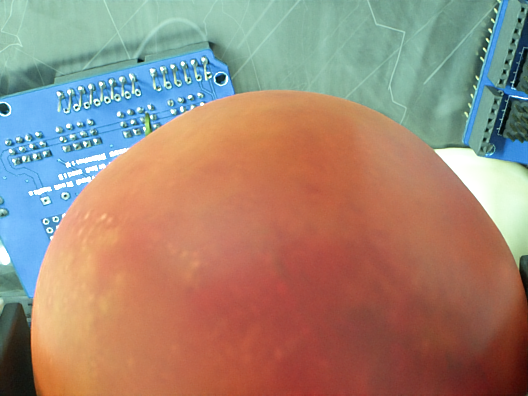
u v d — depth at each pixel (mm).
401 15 261
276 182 94
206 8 249
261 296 91
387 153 101
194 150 98
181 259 92
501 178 284
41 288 104
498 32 255
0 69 247
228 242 92
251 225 92
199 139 99
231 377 91
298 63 262
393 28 262
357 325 92
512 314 105
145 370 93
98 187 102
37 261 267
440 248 98
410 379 94
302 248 92
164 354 92
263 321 91
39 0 240
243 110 102
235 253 92
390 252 94
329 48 261
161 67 245
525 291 117
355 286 92
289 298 91
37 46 246
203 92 251
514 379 106
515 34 248
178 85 248
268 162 96
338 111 104
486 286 101
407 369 94
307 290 91
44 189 256
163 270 92
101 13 245
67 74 251
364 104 272
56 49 247
